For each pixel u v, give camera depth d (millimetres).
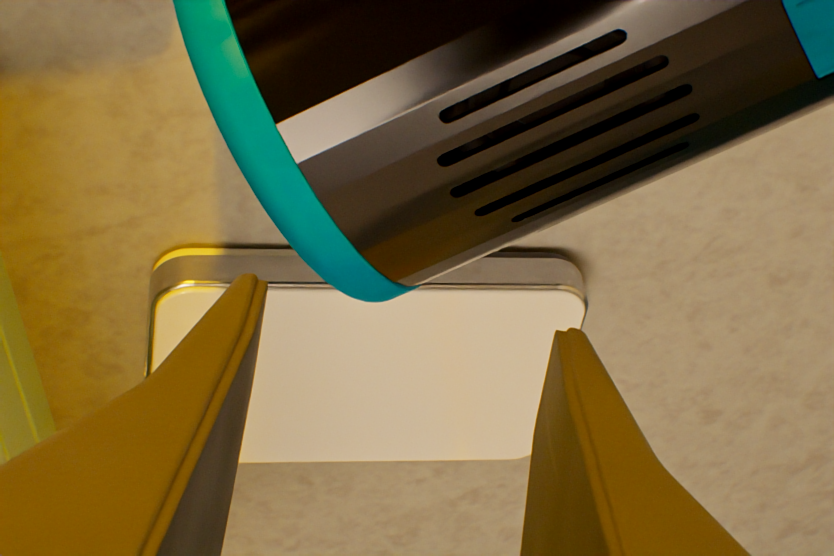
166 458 139
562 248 430
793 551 538
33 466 135
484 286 417
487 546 517
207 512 155
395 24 285
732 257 440
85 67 373
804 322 461
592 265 436
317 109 290
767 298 453
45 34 366
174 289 405
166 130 388
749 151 414
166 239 412
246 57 292
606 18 280
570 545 153
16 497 130
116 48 371
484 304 420
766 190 424
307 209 298
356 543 508
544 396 179
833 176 424
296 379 431
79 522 128
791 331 463
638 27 280
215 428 149
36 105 379
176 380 152
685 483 506
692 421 486
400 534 507
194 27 294
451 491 495
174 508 133
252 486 483
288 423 443
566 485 158
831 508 524
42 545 125
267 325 416
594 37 282
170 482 136
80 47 369
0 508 128
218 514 164
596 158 300
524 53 283
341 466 481
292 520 496
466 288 417
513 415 451
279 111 292
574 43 282
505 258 424
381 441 452
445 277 417
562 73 285
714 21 280
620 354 462
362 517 499
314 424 444
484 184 298
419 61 286
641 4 279
